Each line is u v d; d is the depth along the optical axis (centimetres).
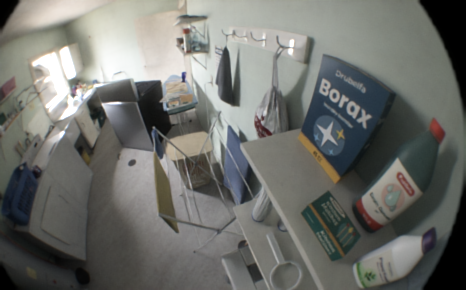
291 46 38.2
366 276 10.1
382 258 8.7
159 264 118.7
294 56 39.3
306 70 38.8
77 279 74.3
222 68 83.6
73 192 132.1
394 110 16.2
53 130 154.8
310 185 28.7
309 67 37.2
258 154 35.6
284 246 50.4
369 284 8.7
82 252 101.3
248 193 119.9
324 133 29.3
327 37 26.5
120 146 244.8
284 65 47.4
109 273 99.6
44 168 88.1
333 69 22.0
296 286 36.4
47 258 66.8
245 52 69.6
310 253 18.8
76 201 130.5
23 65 58.6
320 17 24.9
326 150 29.6
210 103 171.5
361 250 16.1
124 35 234.5
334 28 23.1
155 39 262.3
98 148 242.5
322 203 21.9
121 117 192.4
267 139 39.3
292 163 33.3
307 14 28.2
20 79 61.1
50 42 110.7
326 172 30.5
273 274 41.8
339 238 16.8
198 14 124.3
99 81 276.6
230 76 87.7
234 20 67.2
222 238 142.1
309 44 33.1
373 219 16.8
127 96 164.7
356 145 21.3
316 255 18.3
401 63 10.6
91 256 107.9
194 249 133.3
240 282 68.1
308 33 31.7
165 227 149.5
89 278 85.1
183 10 238.2
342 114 23.3
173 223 80.0
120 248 124.7
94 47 218.1
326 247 18.0
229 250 132.5
